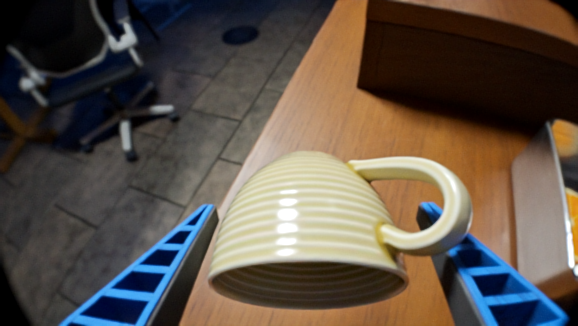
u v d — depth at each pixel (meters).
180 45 2.169
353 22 0.386
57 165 1.502
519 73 0.221
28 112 1.842
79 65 1.156
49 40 0.979
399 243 0.067
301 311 0.176
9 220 1.290
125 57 1.292
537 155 0.187
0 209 1.334
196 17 2.451
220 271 0.073
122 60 1.277
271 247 0.067
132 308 0.064
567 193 0.200
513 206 0.208
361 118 0.274
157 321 0.058
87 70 1.260
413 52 0.246
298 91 0.303
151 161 1.473
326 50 0.347
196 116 1.658
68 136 1.641
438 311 0.169
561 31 0.187
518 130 0.254
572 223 0.184
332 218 0.071
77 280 1.101
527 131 0.253
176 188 1.362
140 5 2.771
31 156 1.564
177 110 1.702
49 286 1.082
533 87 0.225
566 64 0.195
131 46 1.189
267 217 0.073
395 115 0.274
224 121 1.618
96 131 1.512
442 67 0.246
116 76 1.212
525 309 0.055
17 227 1.263
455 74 0.247
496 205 0.210
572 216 0.188
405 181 0.229
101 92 1.885
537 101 0.233
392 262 0.071
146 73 1.971
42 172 1.478
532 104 0.238
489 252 0.068
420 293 0.177
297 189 0.077
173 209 1.293
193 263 0.078
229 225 0.080
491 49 0.215
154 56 2.103
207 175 1.400
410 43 0.240
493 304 0.054
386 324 0.168
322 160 0.091
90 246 1.196
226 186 1.352
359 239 0.069
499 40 0.207
